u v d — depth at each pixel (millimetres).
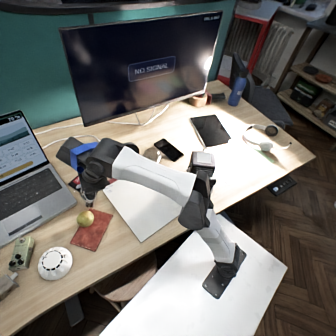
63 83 1030
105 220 815
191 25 826
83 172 572
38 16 823
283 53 2723
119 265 728
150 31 761
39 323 1212
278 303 1363
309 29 2074
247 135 1193
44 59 920
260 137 1192
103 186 655
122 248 764
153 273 945
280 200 1846
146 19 725
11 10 788
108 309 1268
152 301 705
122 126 1154
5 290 637
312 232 1686
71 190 889
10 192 841
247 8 2251
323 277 1488
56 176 905
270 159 1094
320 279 1477
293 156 1122
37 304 644
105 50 727
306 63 2469
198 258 802
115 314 1255
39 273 672
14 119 796
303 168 2100
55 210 811
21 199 829
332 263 1552
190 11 1107
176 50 870
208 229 548
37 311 635
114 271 720
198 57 952
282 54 2737
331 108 2270
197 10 1122
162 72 909
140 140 1101
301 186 1960
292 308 1356
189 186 480
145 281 924
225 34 1323
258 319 699
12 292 660
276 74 2898
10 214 787
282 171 1051
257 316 704
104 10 908
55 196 847
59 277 676
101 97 843
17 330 620
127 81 853
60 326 1206
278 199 1851
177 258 796
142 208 858
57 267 669
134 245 773
